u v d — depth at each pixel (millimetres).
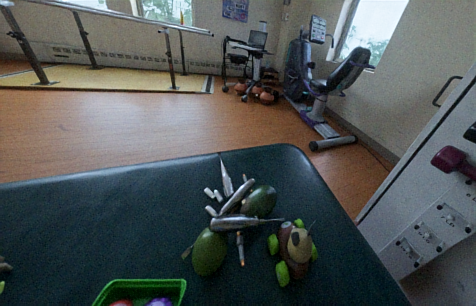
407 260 481
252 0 2636
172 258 258
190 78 2427
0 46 1800
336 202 421
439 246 379
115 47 2210
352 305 249
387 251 538
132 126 1191
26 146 869
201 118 1483
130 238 273
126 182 359
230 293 236
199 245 239
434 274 437
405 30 1307
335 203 415
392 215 543
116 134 1083
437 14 1115
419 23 1215
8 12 1192
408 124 1284
